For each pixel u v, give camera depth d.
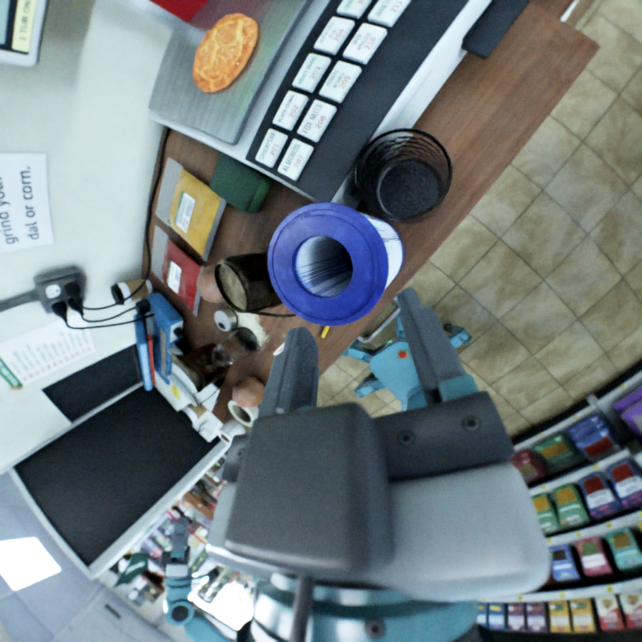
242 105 0.167
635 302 0.607
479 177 0.192
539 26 0.085
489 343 1.041
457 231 0.915
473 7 0.074
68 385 0.555
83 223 0.335
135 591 1.687
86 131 0.225
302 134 0.170
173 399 0.919
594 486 0.557
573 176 0.583
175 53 0.159
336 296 0.178
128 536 0.512
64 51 0.112
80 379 0.595
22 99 0.116
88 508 0.504
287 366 0.119
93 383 0.666
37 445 0.501
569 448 0.839
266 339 0.430
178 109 0.194
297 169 0.187
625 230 0.543
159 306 0.493
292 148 0.179
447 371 0.073
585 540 0.458
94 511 0.510
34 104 0.134
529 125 0.144
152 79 0.239
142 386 0.974
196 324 0.523
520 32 0.097
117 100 0.226
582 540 0.468
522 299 0.889
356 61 0.125
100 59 0.156
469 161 0.189
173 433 0.908
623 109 0.349
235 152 0.212
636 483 0.410
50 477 0.486
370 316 0.319
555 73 0.104
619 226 0.553
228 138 0.189
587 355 0.804
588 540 0.448
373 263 0.155
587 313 0.750
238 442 0.080
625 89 0.304
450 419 0.053
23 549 0.953
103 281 0.468
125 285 0.488
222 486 2.506
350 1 0.094
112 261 0.458
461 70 0.145
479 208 0.830
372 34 0.106
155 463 0.771
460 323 1.076
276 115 0.169
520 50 0.108
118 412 0.823
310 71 0.139
